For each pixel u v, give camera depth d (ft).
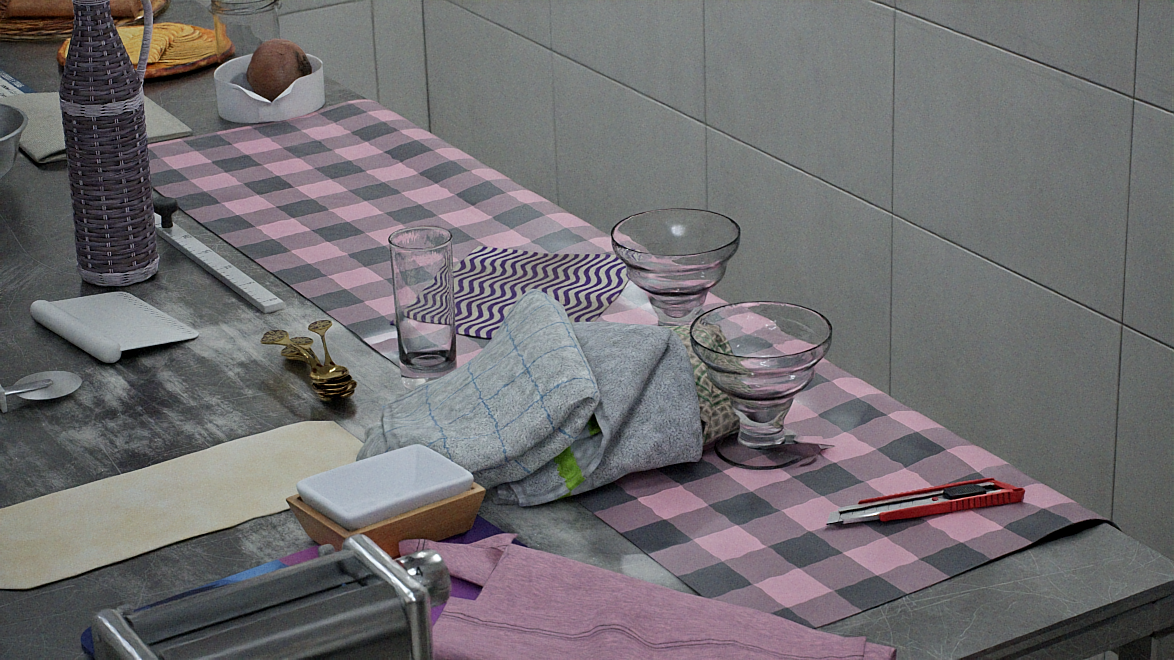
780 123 11.864
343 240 8.444
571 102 13.553
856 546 6.411
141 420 7.236
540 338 6.857
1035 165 10.321
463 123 14.725
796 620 6.089
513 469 6.671
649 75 12.788
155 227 8.560
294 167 9.104
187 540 6.569
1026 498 6.611
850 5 11.164
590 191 13.601
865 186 11.389
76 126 7.939
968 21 10.478
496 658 5.910
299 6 14.426
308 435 7.088
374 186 8.902
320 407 7.275
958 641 5.983
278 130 9.479
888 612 6.117
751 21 11.873
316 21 14.512
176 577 6.391
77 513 6.705
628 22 12.845
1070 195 10.176
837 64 11.354
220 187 8.941
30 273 8.280
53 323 7.779
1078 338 10.342
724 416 6.922
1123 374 10.153
